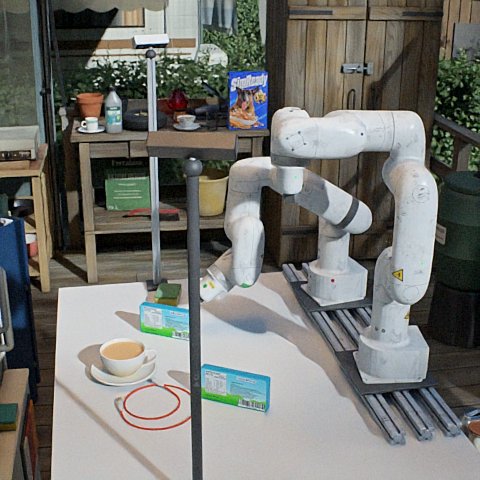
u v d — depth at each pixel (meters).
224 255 1.817
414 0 4.016
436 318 3.656
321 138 1.356
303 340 1.820
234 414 1.522
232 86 4.044
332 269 1.925
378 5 3.990
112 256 4.622
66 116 4.422
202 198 4.333
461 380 3.321
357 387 1.558
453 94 7.356
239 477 1.335
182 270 4.448
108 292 2.056
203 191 4.310
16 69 8.974
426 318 3.893
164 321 1.811
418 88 4.206
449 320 3.584
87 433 1.449
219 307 1.982
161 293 1.986
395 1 3.999
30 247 4.254
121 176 4.397
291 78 4.045
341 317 1.871
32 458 2.083
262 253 1.755
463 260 3.428
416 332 1.630
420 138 1.423
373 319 1.580
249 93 4.075
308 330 1.868
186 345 1.788
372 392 1.541
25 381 2.133
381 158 4.308
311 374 1.672
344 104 4.153
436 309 3.648
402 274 1.409
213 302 2.009
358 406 1.554
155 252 2.049
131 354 1.635
